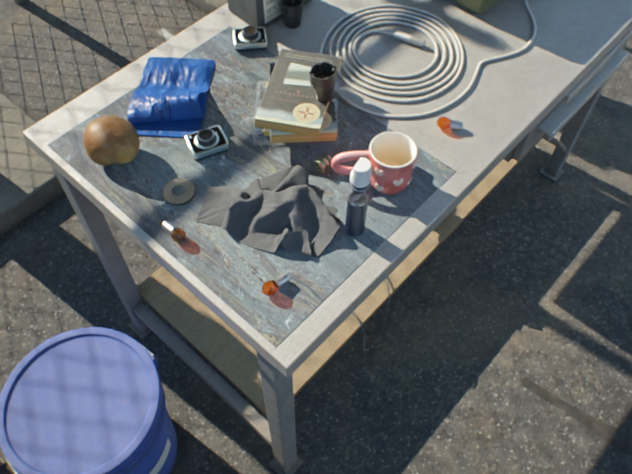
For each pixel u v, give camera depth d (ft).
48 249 6.171
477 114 3.763
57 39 7.897
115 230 6.298
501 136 3.665
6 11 8.200
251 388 4.820
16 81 7.477
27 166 6.457
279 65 3.674
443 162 3.555
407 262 5.449
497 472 5.019
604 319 5.768
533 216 6.408
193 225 3.308
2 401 4.076
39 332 5.680
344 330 5.091
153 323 5.193
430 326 5.724
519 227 6.332
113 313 5.788
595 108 7.257
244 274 3.144
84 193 3.532
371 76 3.916
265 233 3.274
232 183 3.464
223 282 3.118
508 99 3.833
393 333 5.685
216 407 5.304
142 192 3.428
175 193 3.424
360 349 5.598
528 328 5.716
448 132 3.682
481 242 6.231
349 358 5.551
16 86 7.430
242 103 3.804
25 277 5.996
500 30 4.191
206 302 3.142
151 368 4.204
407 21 4.226
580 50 4.083
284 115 3.450
